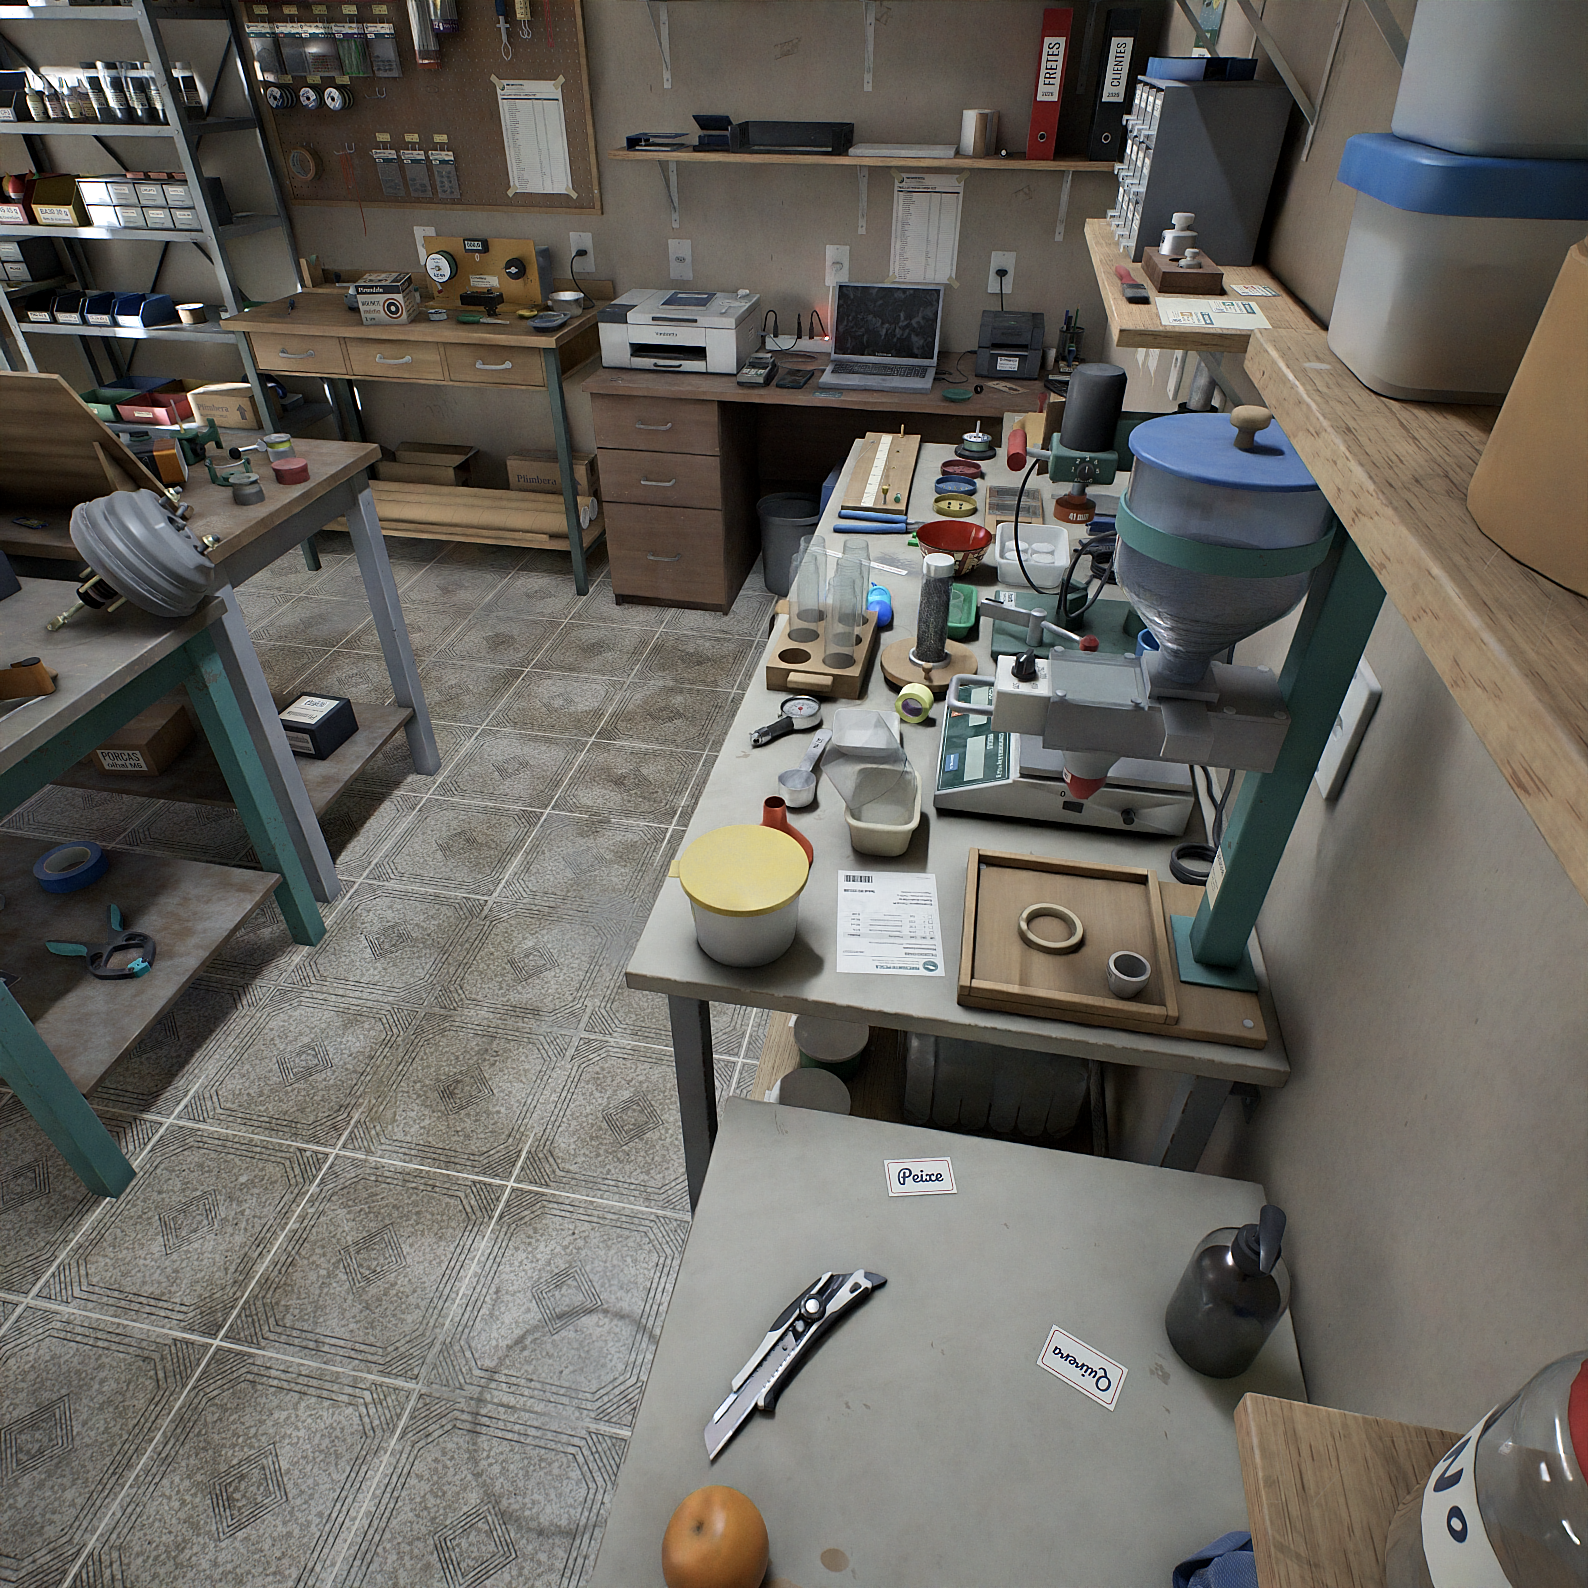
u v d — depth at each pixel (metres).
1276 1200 0.915
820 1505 0.710
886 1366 0.785
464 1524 1.329
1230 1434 0.747
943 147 2.886
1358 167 0.404
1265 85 1.253
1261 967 0.974
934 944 0.997
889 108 2.944
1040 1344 0.798
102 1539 1.315
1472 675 0.246
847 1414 0.757
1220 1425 0.752
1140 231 1.327
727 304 3.078
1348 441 0.357
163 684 1.679
